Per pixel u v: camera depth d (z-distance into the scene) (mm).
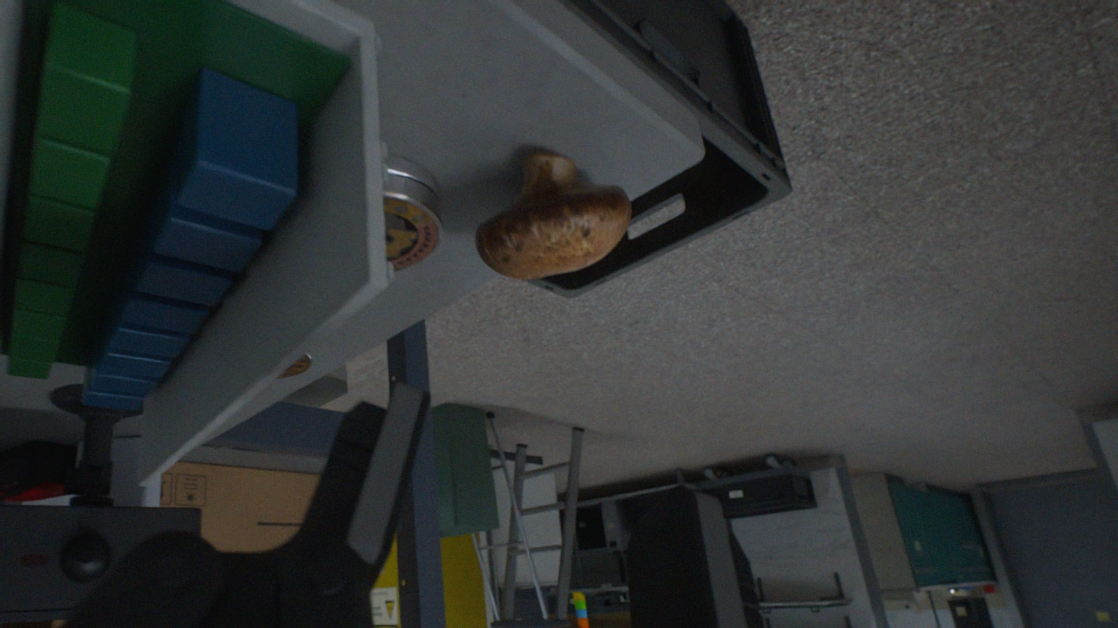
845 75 1141
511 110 183
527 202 196
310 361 317
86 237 179
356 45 149
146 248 180
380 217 135
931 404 3347
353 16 149
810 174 1411
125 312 203
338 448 106
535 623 2964
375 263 131
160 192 171
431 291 286
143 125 162
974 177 1454
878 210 1563
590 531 5645
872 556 5323
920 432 3979
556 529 3949
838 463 4480
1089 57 1130
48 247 184
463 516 2717
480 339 2203
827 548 4469
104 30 132
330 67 148
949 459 4954
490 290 1859
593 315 2063
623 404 3050
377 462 101
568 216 184
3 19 103
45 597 323
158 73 147
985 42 1086
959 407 3437
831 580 4422
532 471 3490
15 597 318
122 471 476
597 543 5643
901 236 1688
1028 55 1119
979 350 2579
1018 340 2491
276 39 140
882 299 2061
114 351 235
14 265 222
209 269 185
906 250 1761
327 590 81
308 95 155
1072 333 2448
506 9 152
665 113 195
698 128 210
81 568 324
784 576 4655
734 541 117
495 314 2017
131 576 77
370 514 94
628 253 1103
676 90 721
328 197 152
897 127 1279
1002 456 4950
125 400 282
